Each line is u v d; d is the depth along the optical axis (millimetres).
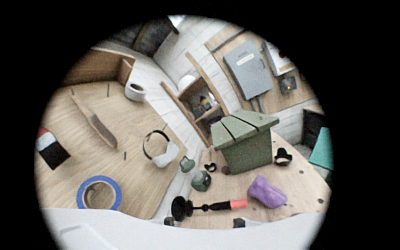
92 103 171
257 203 211
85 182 120
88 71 117
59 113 87
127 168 248
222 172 397
